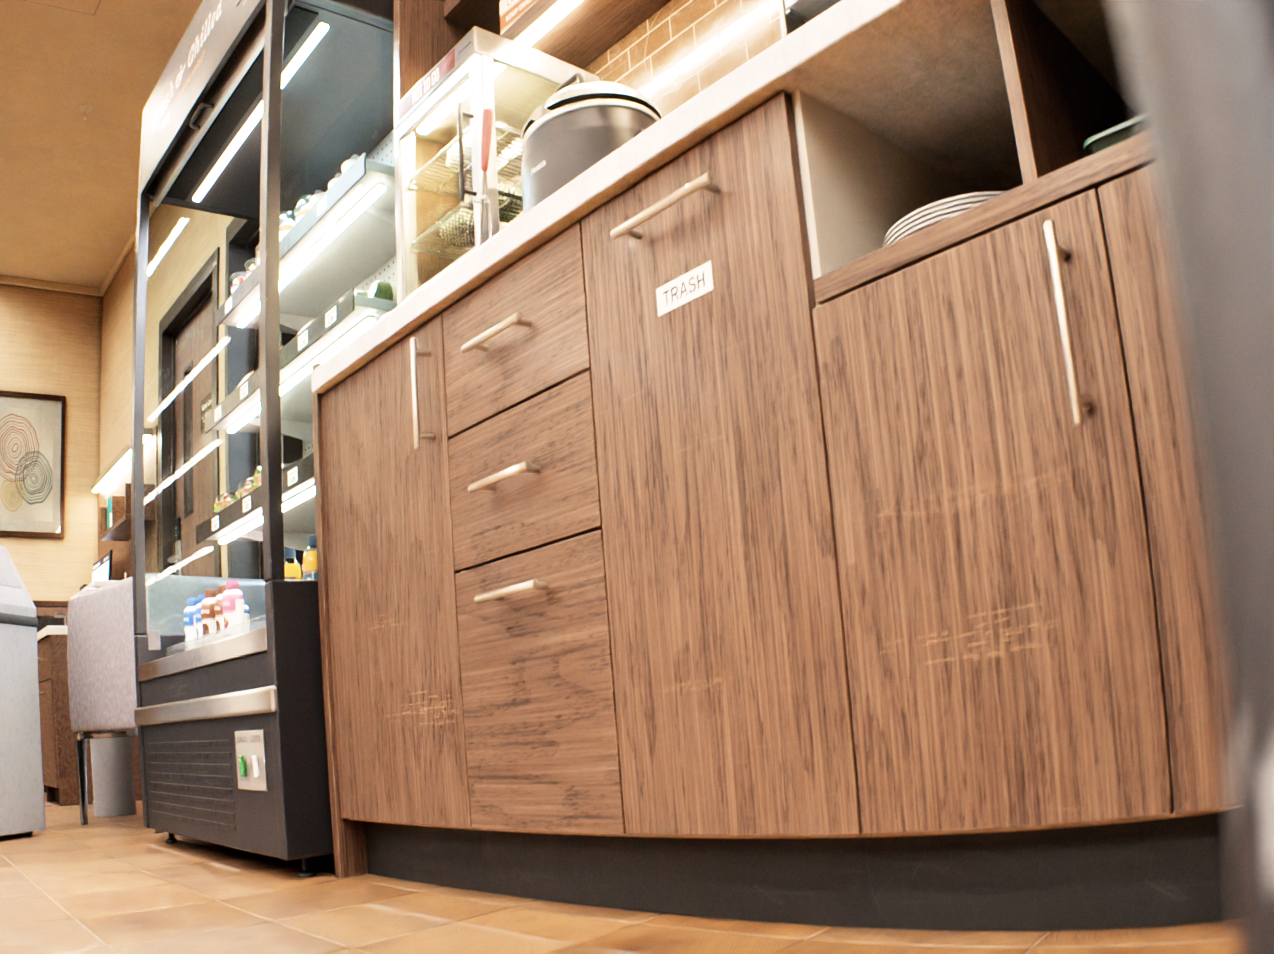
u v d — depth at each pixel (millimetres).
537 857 1714
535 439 1662
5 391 5909
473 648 1770
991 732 1058
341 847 2121
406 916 1656
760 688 1298
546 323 1654
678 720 1401
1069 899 1035
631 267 1510
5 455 5868
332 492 2200
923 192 1534
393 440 2005
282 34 2369
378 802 2008
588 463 1562
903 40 1227
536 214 1646
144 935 1539
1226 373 63
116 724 3348
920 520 1137
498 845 1798
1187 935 900
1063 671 1001
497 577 1725
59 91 4359
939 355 1127
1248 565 62
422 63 2619
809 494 1255
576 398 1590
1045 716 1013
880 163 1446
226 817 2366
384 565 2014
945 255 1125
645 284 1486
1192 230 66
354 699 2093
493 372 1758
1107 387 979
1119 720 952
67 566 6109
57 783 4553
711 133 1405
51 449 6123
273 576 2163
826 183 1326
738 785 1317
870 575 1184
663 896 1490
